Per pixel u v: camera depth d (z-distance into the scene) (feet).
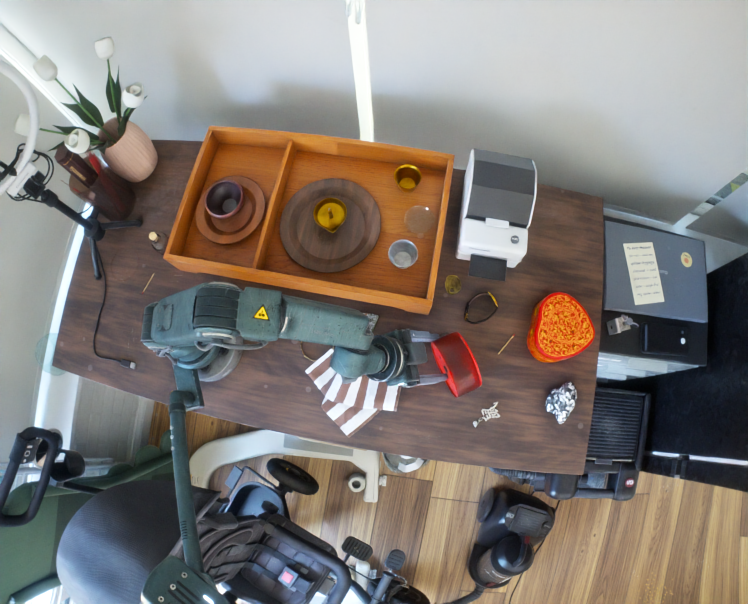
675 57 2.188
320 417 2.819
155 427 5.859
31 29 2.666
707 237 4.273
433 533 5.450
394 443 2.768
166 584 1.248
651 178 3.606
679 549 5.147
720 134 2.697
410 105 3.443
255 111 3.819
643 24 2.042
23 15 2.531
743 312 2.845
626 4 1.949
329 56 2.999
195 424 5.871
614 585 5.090
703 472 2.941
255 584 4.076
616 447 3.919
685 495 5.356
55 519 3.248
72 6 2.438
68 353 2.952
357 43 3.099
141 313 3.012
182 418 2.286
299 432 2.798
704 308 3.159
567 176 3.975
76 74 3.268
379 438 2.778
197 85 3.477
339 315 1.930
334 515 5.544
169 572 1.291
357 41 3.077
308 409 2.832
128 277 3.081
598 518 5.381
